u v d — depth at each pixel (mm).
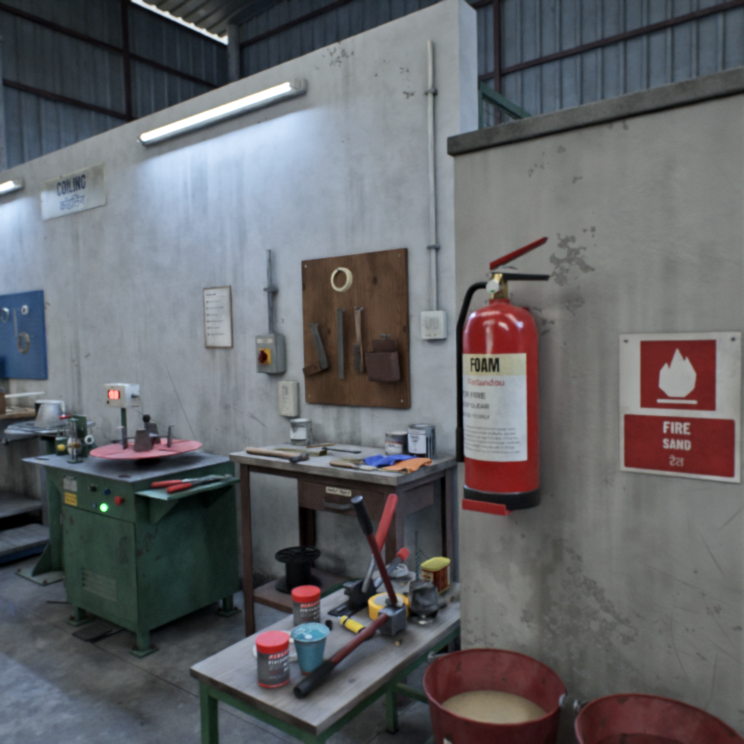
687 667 1166
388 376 2590
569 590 1291
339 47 2753
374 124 2666
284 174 2991
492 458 1190
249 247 3162
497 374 1177
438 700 1279
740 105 1065
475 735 1104
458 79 2422
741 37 5284
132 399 3328
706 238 1107
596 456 1242
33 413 4386
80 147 4031
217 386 3369
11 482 4886
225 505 3007
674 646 1177
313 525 2986
